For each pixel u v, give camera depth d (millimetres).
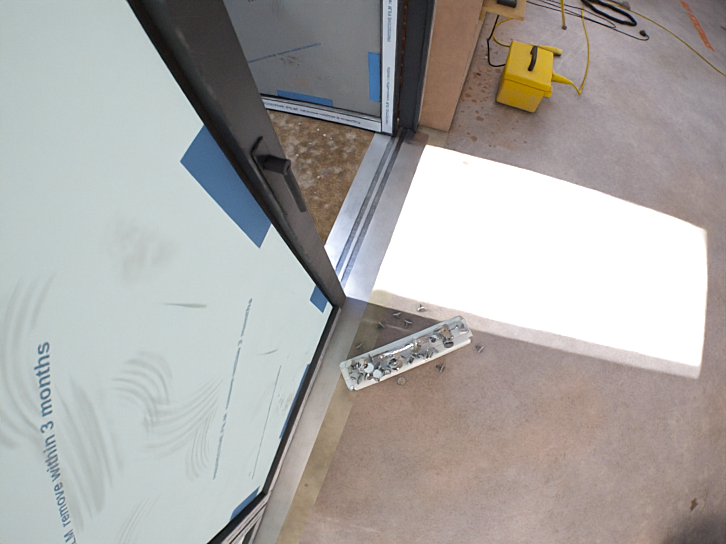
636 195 1604
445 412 1304
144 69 226
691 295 1421
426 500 1189
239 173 422
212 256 427
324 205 1602
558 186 1621
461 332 1029
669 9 2279
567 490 1172
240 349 603
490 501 1177
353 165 1669
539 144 1703
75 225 217
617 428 1245
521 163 1664
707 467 1136
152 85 241
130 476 347
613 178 1637
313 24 1193
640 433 1228
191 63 252
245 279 542
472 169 1653
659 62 1978
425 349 1029
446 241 1535
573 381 1323
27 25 124
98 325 265
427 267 1498
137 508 368
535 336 1391
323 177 1651
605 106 1804
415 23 1125
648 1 2294
